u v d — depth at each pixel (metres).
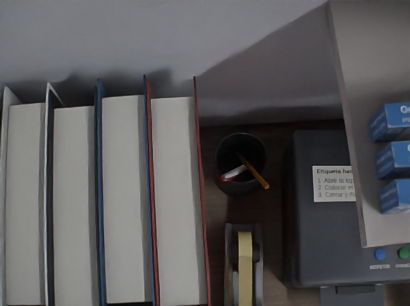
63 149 0.564
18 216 0.543
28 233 0.538
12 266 0.528
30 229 0.539
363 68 0.482
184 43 0.580
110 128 0.571
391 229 0.439
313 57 0.636
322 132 0.715
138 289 0.523
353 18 0.497
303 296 0.789
